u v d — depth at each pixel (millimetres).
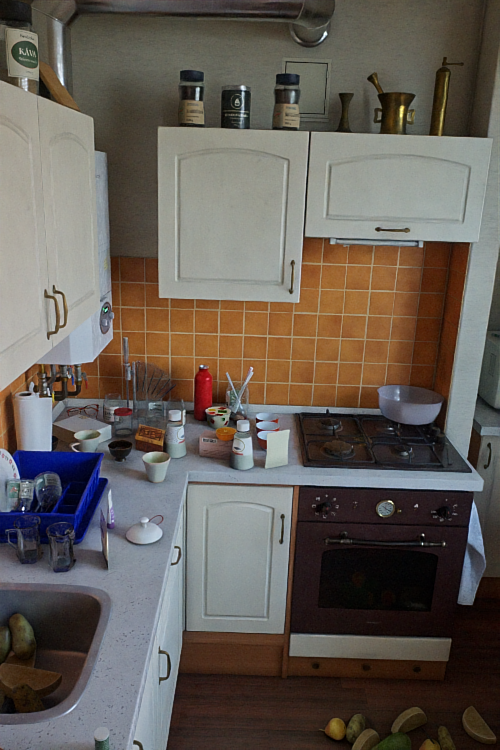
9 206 1206
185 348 2563
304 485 2144
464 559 2247
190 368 2589
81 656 1483
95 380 2607
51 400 2022
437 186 2078
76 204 1670
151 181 2373
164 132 2033
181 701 2234
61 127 1515
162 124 2312
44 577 1504
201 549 2190
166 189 2086
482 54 2197
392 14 2199
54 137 1478
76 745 1063
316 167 2062
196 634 2298
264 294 2190
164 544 1657
